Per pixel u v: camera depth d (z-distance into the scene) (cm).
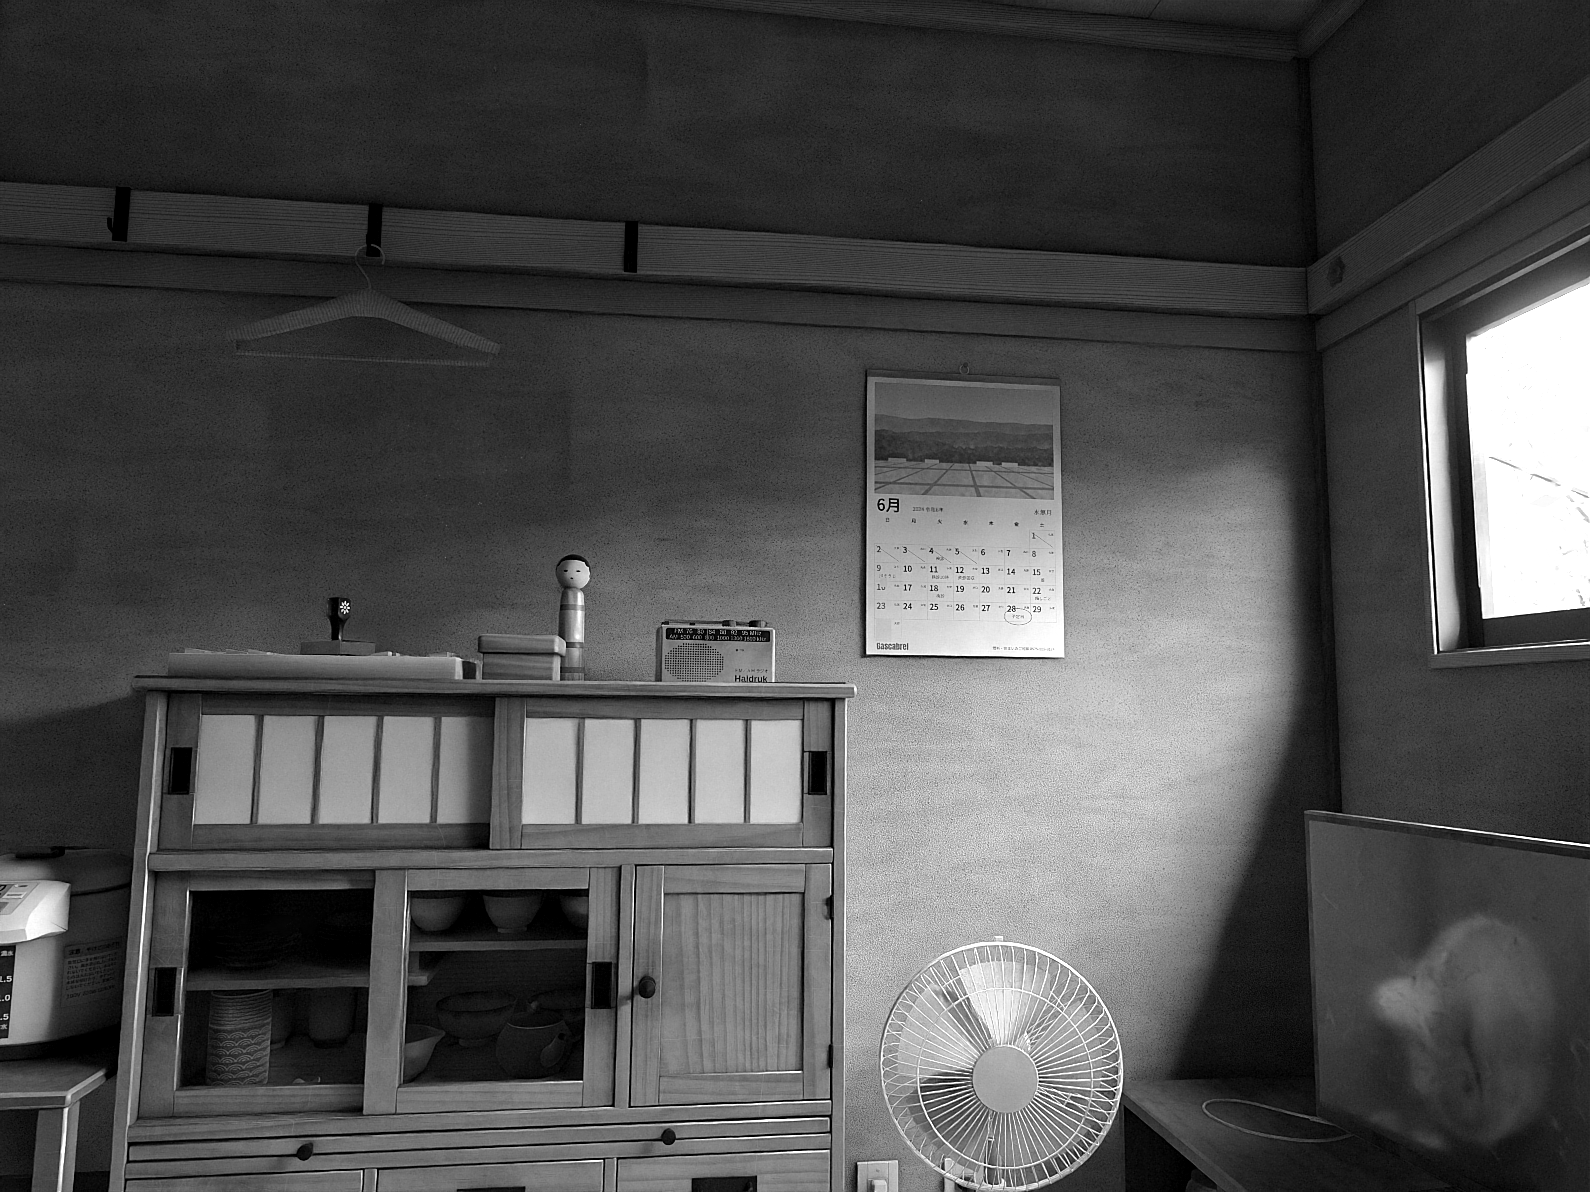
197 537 177.3
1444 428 177.3
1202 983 191.4
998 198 202.4
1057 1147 152.9
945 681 191.2
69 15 183.6
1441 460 176.6
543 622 183.1
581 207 191.7
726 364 192.1
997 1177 160.7
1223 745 196.7
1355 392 195.8
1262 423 204.6
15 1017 133.5
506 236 184.8
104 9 184.5
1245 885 194.4
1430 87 178.1
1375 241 184.2
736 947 142.1
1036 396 198.6
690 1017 140.4
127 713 173.0
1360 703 192.3
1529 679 154.8
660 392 190.0
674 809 143.2
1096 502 198.5
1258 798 196.5
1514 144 154.1
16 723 170.7
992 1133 160.5
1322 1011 151.8
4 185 174.9
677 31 197.6
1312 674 200.4
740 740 145.4
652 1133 137.9
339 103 188.0
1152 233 205.8
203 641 175.7
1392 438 185.4
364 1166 133.1
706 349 191.9
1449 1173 130.4
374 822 139.7
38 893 132.9
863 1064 182.2
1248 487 202.8
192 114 184.5
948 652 190.8
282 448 180.6
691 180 194.9
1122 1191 176.9
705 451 189.9
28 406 176.0
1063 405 199.7
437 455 183.8
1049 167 204.5
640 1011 139.3
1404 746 180.6
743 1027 141.1
